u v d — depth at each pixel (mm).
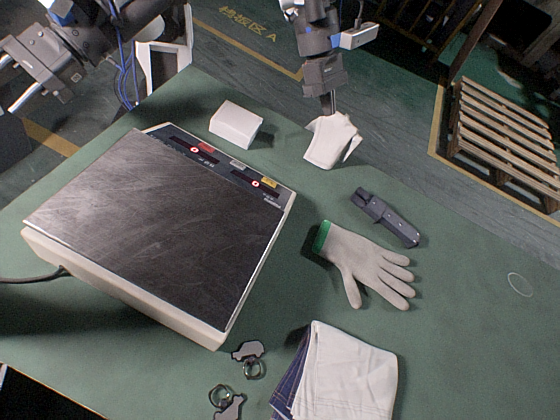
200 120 714
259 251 462
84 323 442
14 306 428
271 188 597
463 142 2422
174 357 454
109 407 403
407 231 692
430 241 733
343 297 587
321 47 618
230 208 486
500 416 558
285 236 619
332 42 617
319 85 649
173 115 697
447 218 794
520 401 586
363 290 609
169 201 461
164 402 423
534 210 2459
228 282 424
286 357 500
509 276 752
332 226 639
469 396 560
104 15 474
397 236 699
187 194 476
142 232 424
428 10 3484
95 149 593
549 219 2456
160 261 411
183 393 434
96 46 486
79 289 463
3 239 467
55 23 461
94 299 462
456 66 3110
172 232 437
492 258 767
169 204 458
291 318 536
